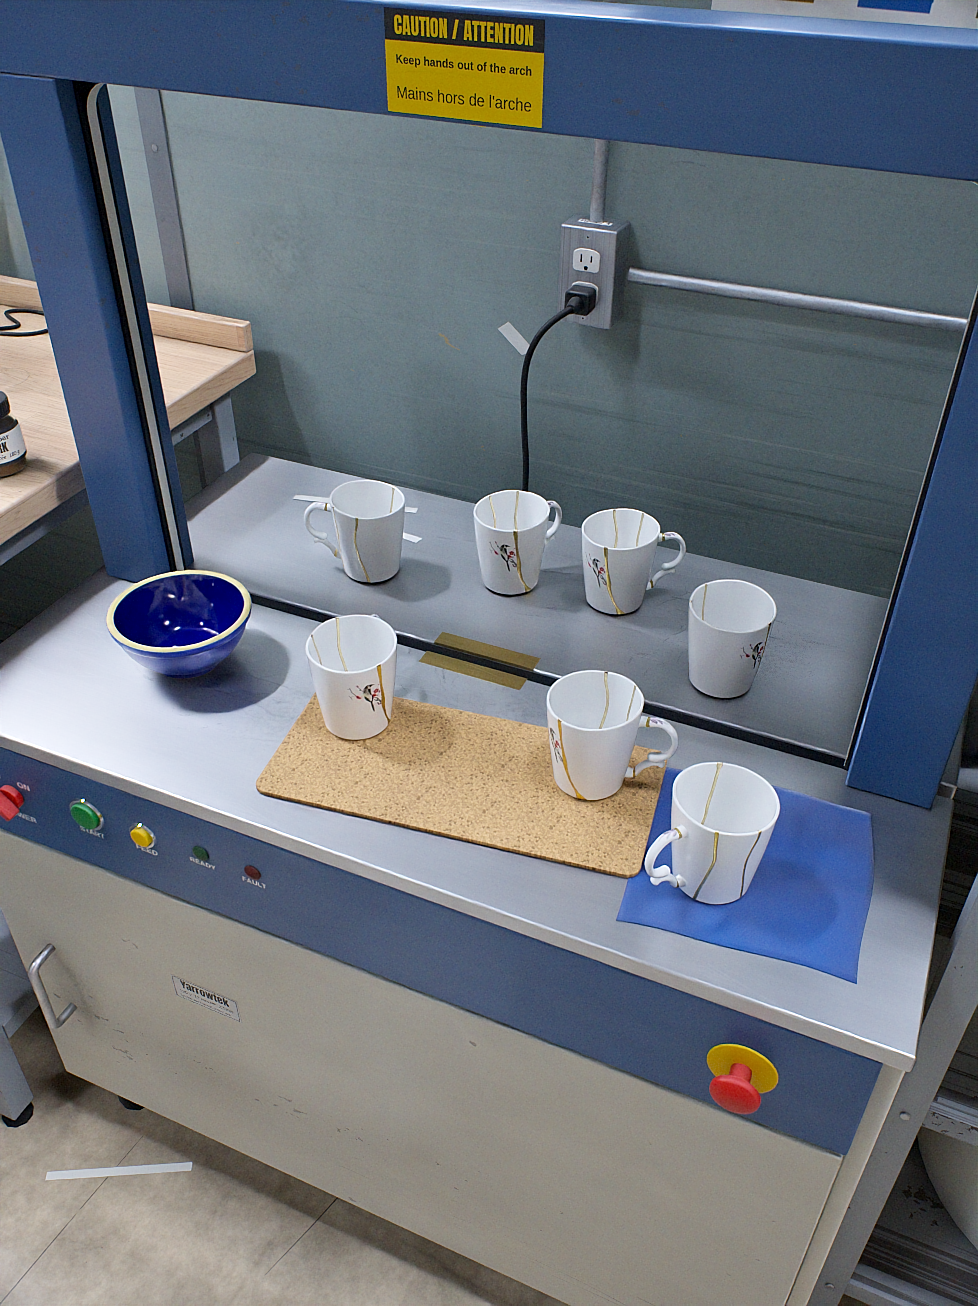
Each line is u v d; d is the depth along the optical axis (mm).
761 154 782
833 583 1463
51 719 1134
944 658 947
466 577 1347
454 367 1512
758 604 1160
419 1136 1236
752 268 1277
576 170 1296
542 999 991
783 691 1180
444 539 1415
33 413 1422
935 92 719
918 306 1227
